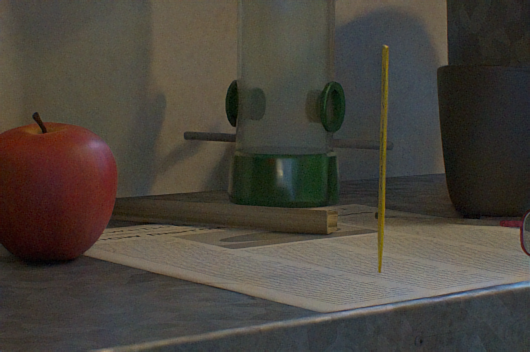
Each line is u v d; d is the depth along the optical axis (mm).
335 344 543
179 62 941
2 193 628
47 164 625
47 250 639
